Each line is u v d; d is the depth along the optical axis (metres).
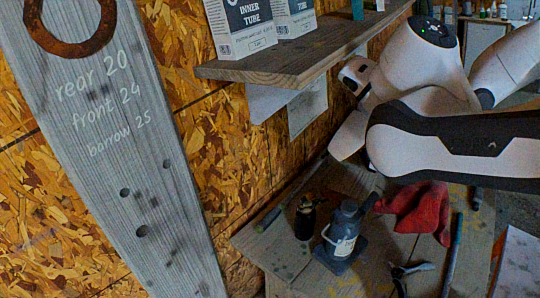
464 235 0.338
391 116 0.198
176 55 0.465
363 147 0.762
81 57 0.319
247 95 0.583
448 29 0.160
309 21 0.492
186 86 0.495
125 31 0.344
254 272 0.900
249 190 0.702
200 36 0.480
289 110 0.696
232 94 0.565
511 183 0.073
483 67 0.239
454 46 0.152
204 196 0.609
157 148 0.427
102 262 0.509
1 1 0.250
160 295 0.548
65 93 0.327
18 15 0.267
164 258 0.514
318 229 0.596
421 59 0.186
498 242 0.325
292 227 0.638
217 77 0.435
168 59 0.459
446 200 0.412
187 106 0.510
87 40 0.314
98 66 0.340
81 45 0.312
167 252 0.513
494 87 0.222
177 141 0.444
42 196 0.406
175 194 0.477
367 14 0.543
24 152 0.373
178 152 0.452
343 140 0.359
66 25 0.301
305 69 0.301
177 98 0.492
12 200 0.380
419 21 0.181
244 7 0.411
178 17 0.444
